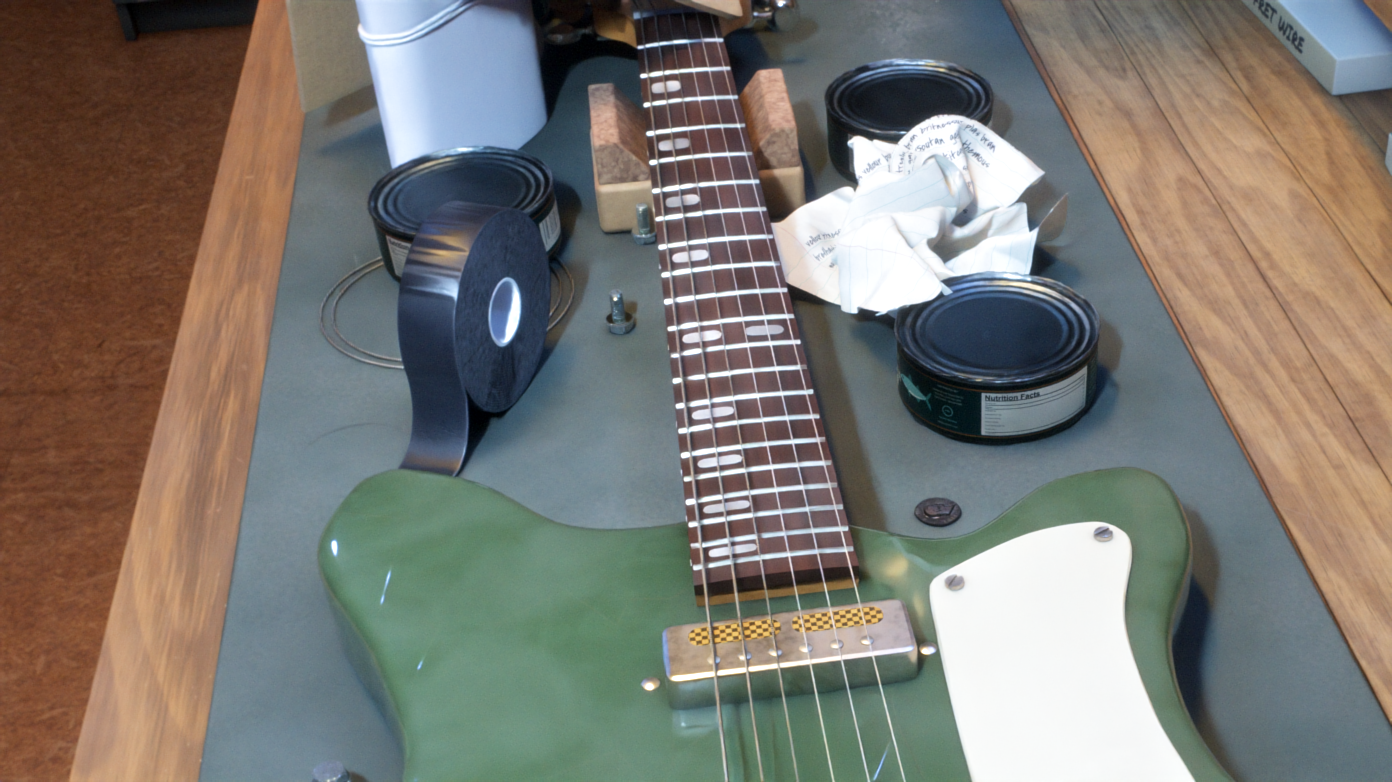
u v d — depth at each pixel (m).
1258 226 0.920
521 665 0.601
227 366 0.833
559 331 0.838
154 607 0.706
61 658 2.041
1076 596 0.621
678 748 0.571
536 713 0.584
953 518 0.727
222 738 0.640
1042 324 0.782
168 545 0.735
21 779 1.900
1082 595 0.621
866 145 0.900
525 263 0.781
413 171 0.889
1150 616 0.616
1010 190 0.875
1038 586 0.625
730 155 0.846
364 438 0.776
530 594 0.629
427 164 0.893
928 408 0.767
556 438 0.774
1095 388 0.789
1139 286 0.862
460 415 0.755
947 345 0.771
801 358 0.718
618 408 0.791
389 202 0.867
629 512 0.735
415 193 0.873
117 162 2.938
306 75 0.944
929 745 0.571
